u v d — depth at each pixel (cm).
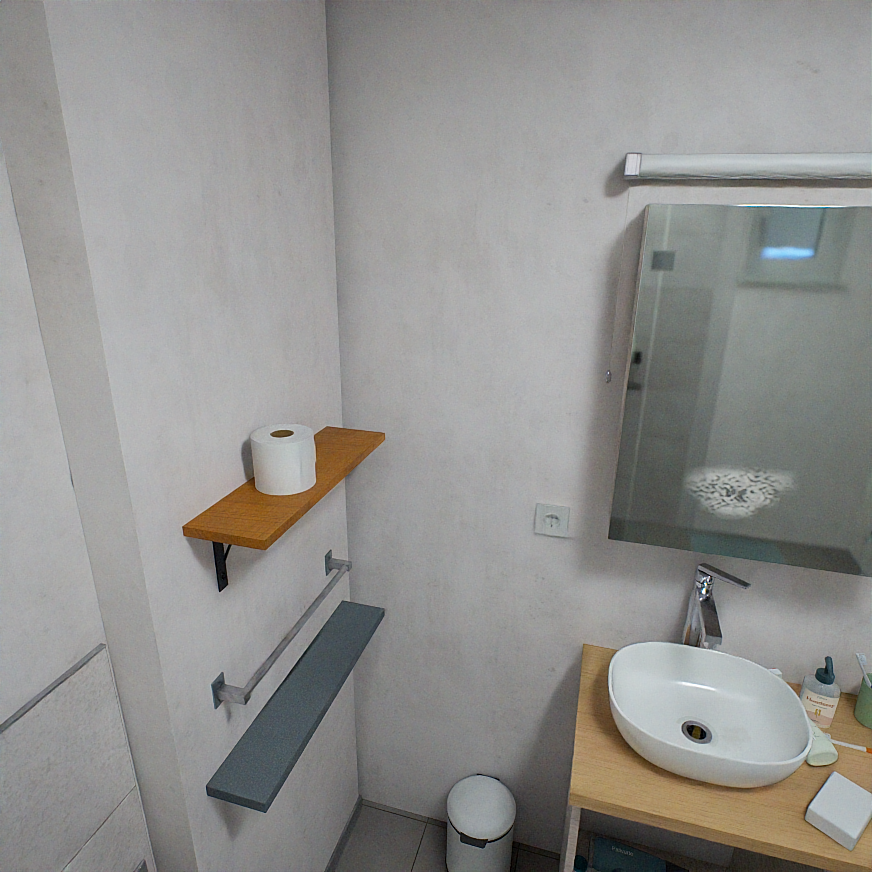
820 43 104.2
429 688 177.1
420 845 186.3
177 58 83.4
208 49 89.2
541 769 175.4
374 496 160.4
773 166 106.2
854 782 118.6
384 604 171.4
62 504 84.9
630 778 118.9
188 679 101.2
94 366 78.0
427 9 119.3
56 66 66.0
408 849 185.0
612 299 127.6
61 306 76.3
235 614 113.1
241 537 92.4
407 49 122.7
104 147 73.4
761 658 144.9
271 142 107.7
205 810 110.3
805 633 139.8
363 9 122.5
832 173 104.7
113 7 72.3
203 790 109.0
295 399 126.5
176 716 99.1
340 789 178.3
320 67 121.5
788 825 109.9
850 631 136.7
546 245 127.7
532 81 118.4
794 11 103.7
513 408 141.6
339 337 148.0
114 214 76.0
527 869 179.8
